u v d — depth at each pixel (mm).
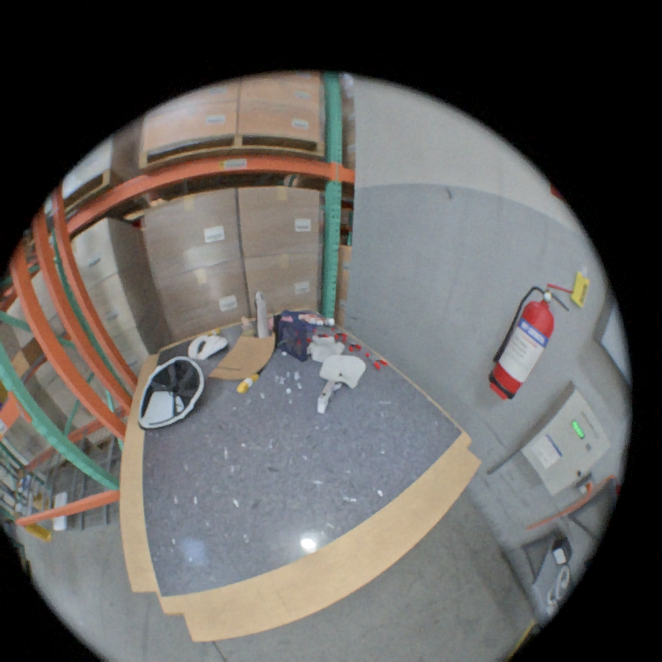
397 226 688
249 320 1079
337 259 1136
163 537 299
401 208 594
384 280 972
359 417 561
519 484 497
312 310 1178
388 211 668
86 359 376
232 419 555
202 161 338
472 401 736
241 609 217
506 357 427
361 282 1148
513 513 510
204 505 373
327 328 975
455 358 764
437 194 386
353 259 1104
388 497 392
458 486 378
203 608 203
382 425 539
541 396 372
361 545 323
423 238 610
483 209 263
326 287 1285
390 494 397
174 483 401
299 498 399
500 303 442
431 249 611
